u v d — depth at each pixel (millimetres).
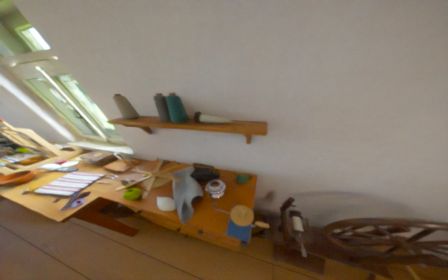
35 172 929
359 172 561
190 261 884
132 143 940
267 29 327
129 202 606
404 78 321
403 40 280
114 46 467
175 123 510
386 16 265
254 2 301
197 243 988
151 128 751
